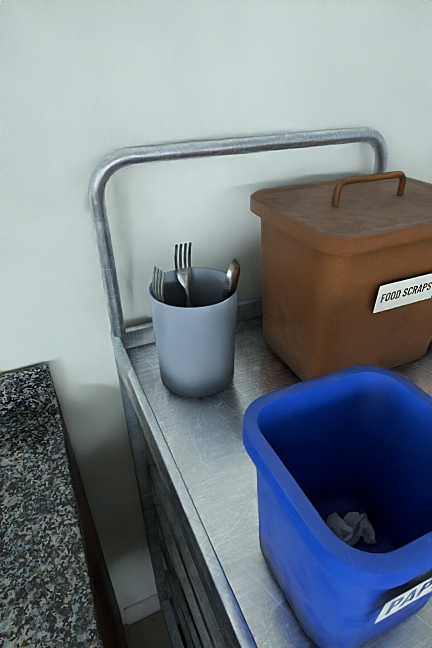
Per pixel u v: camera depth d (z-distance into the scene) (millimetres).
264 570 397
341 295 507
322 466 420
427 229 483
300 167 711
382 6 631
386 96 710
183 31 543
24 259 604
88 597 453
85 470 858
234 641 333
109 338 726
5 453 621
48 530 518
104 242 584
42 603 449
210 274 613
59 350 699
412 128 765
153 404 589
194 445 526
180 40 546
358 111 703
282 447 379
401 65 693
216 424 556
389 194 591
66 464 602
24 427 664
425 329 621
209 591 385
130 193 618
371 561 235
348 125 708
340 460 427
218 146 583
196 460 506
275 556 363
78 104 536
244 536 425
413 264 529
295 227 495
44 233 597
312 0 587
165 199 644
